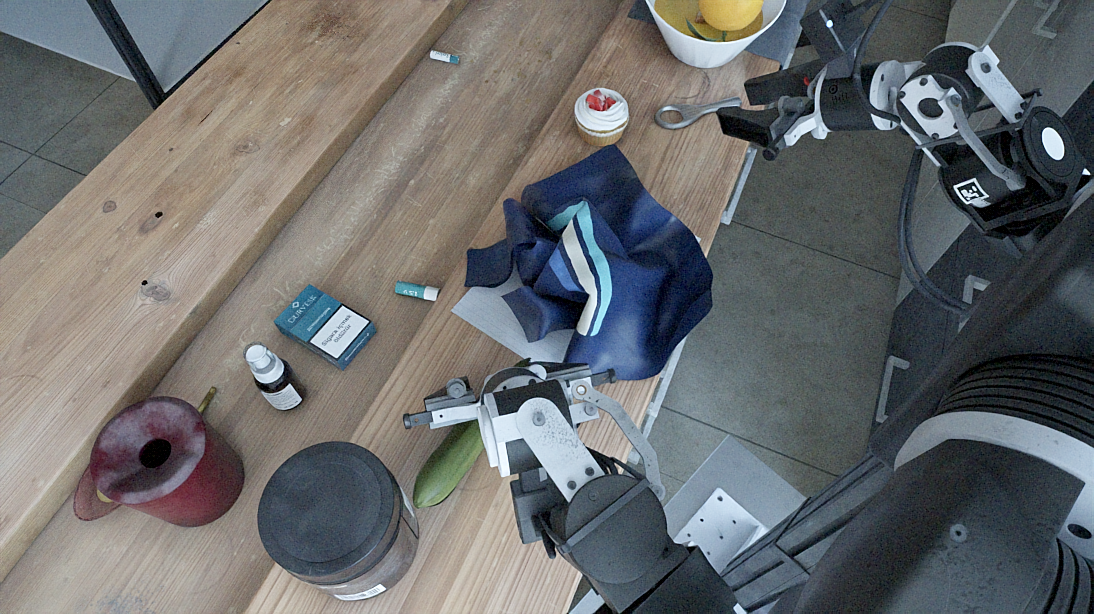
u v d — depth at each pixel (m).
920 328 1.370
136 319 0.685
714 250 1.790
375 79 0.877
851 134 2.027
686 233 0.725
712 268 1.760
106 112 2.001
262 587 0.558
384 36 0.922
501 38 0.979
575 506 0.404
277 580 0.561
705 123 0.850
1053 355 0.268
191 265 0.721
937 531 0.217
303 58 0.895
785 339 1.656
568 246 0.626
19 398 0.637
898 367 1.414
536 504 0.472
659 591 0.404
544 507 0.475
